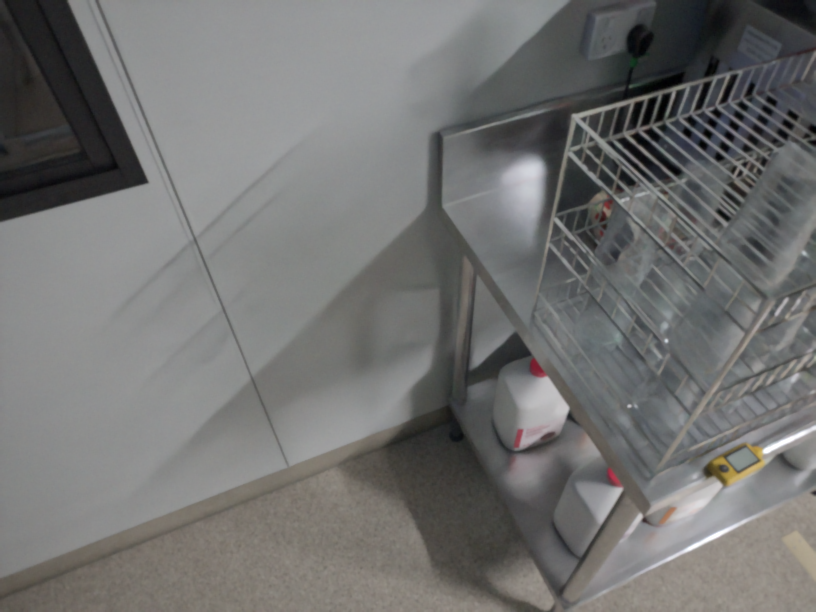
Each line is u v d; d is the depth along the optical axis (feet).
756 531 5.323
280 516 5.527
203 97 2.748
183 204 3.099
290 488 5.695
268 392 4.553
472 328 5.033
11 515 4.395
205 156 2.961
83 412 3.918
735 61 3.162
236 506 5.591
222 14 2.528
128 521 5.079
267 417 4.783
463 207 3.715
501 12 3.034
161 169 2.914
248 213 3.306
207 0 2.468
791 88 2.919
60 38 2.348
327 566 5.236
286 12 2.624
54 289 3.166
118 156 2.776
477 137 3.443
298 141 3.106
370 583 5.138
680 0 3.425
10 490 4.190
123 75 2.542
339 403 5.055
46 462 4.128
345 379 4.834
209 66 2.660
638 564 4.487
